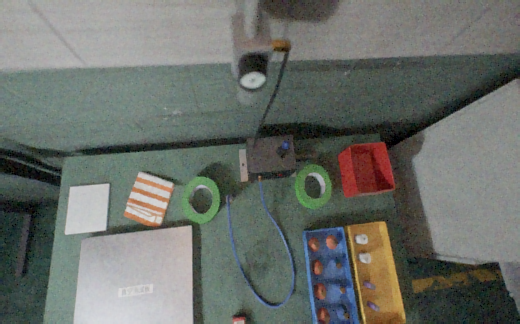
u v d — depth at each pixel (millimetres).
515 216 598
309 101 634
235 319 637
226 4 338
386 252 732
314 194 767
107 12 329
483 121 661
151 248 659
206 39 394
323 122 779
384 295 707
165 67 446
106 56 404
